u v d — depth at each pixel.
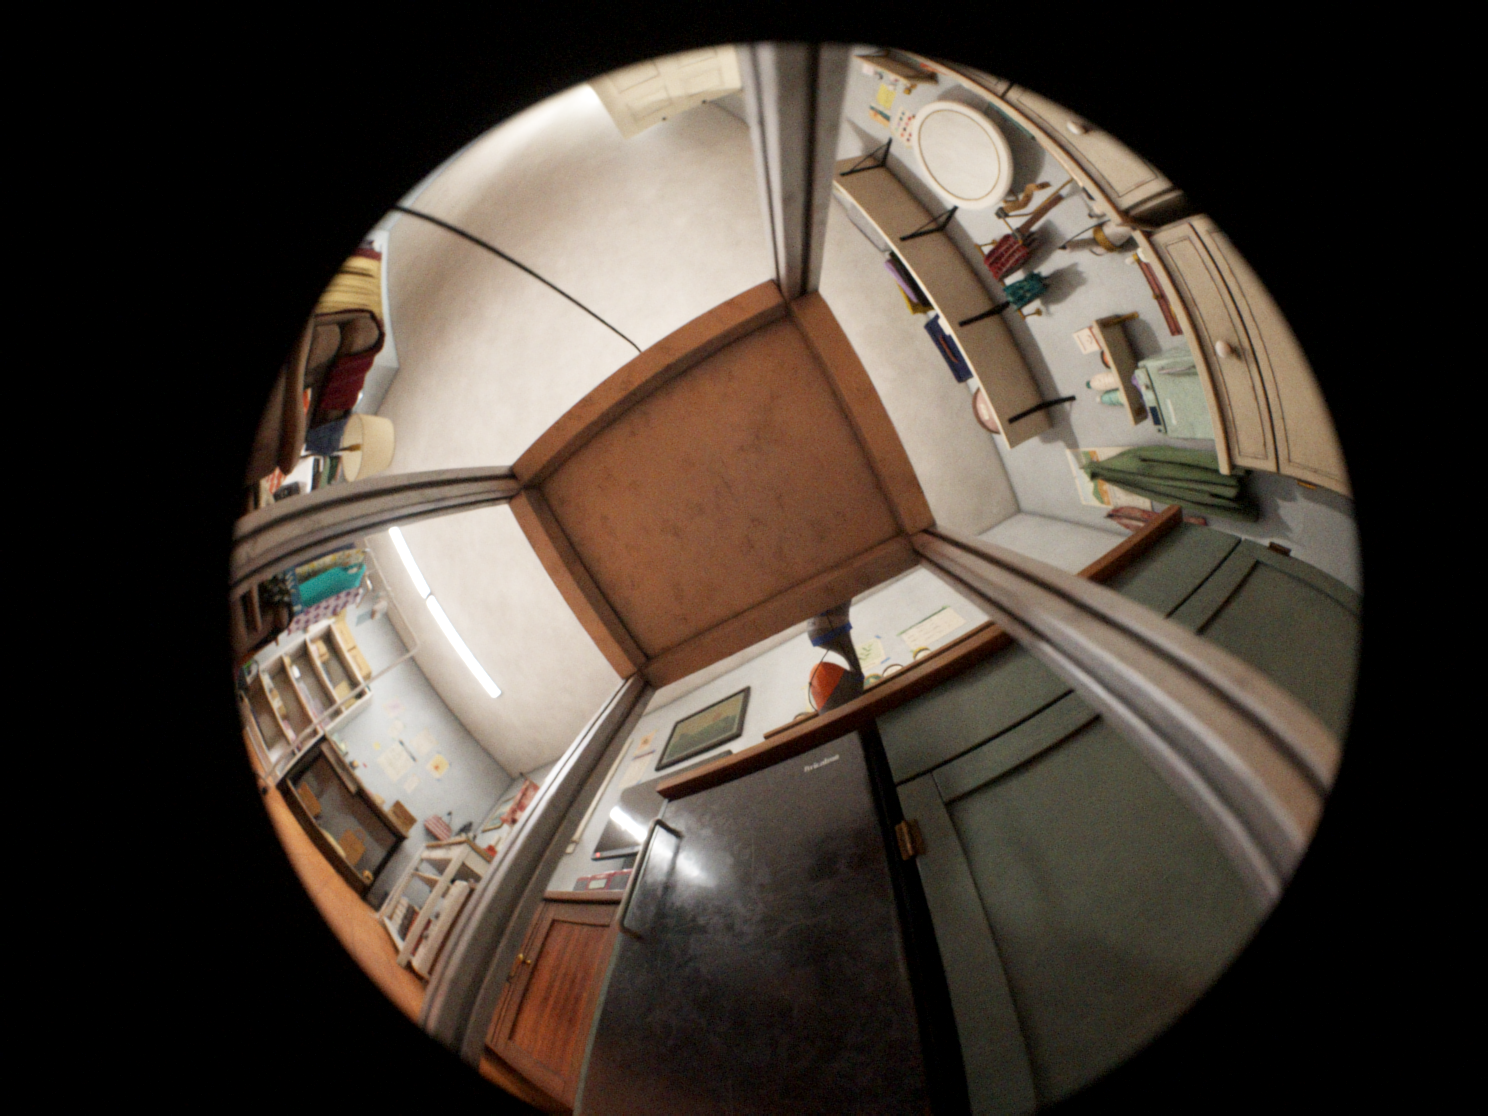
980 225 0.734
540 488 0.383
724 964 0.270
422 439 1.677
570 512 0.397
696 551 0.419
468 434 1.722
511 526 2.002
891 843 0.367
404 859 1.312
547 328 1.502
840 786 0.457
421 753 2.120
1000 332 1.099
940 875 0.283
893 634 1.656
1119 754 0.266
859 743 0.515
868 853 0.340
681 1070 0.134
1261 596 0.210
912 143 0.527
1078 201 0.323
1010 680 0.458
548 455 0.334
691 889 0.399
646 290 1.471
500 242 1.100
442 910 0.568
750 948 0.282
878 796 0.432
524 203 0.958
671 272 1.433
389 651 2.184
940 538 0.340
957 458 1.869
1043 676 0.423
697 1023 0.198
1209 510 0.563
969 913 0.229
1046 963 0.146
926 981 0.207
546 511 0.384
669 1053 0.157
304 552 0.083
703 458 0.377
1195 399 0.364
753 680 2.082
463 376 1.541
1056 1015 0.095
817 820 0.422
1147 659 0.092
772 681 1.935
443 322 1.305
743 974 0.251
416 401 1.538
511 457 1.820
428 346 1.361
